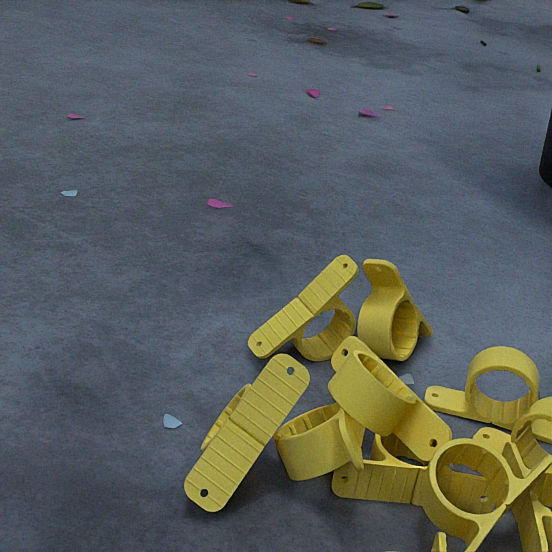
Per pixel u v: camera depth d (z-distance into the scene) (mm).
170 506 392
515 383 515
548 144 796
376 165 786
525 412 469
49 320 505
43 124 758
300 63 1035
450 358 528
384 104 944
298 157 777
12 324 496
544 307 600
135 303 532
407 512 410
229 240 621
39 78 858
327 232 654
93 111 803
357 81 1004
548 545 397
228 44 1061
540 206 755
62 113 787
